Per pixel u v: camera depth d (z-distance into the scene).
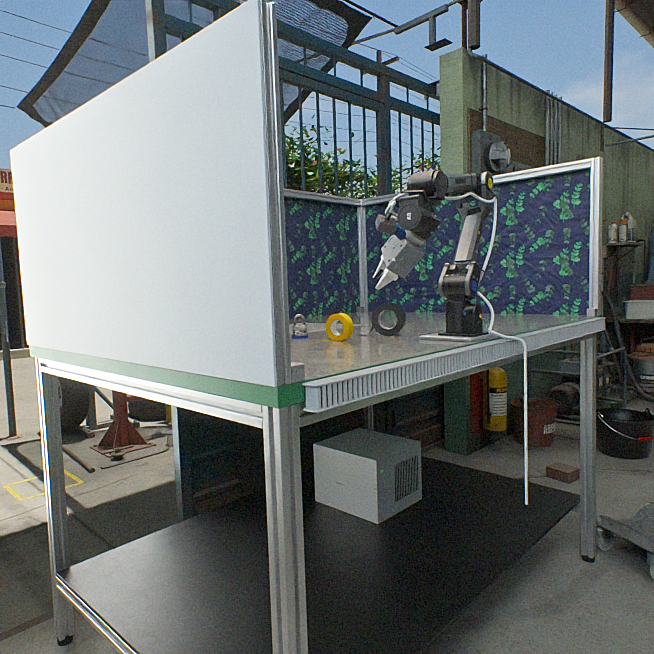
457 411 3.150
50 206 1.323
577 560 1.963
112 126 1.060
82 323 1.248
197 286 0.898
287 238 2.262
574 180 1.917
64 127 1.222
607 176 4.678
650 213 5.655
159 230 0.969
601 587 1.794
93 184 1.143
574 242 1.934
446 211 2.285
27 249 1.466
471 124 3.009
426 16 2.933
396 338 1.373
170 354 0.979
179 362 0.959
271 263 0.766
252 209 0.779
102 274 1.151
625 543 2.077
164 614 1.346
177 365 0.965
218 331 0.866
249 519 1.864
